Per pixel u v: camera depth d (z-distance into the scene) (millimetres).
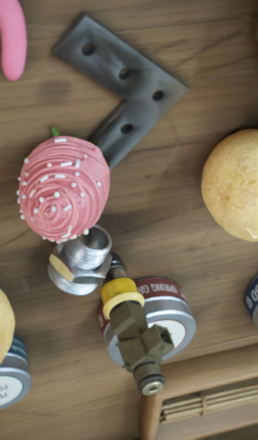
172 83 282
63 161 267
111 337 370
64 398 452
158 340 308
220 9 268
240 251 390
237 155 295
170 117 301
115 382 457
